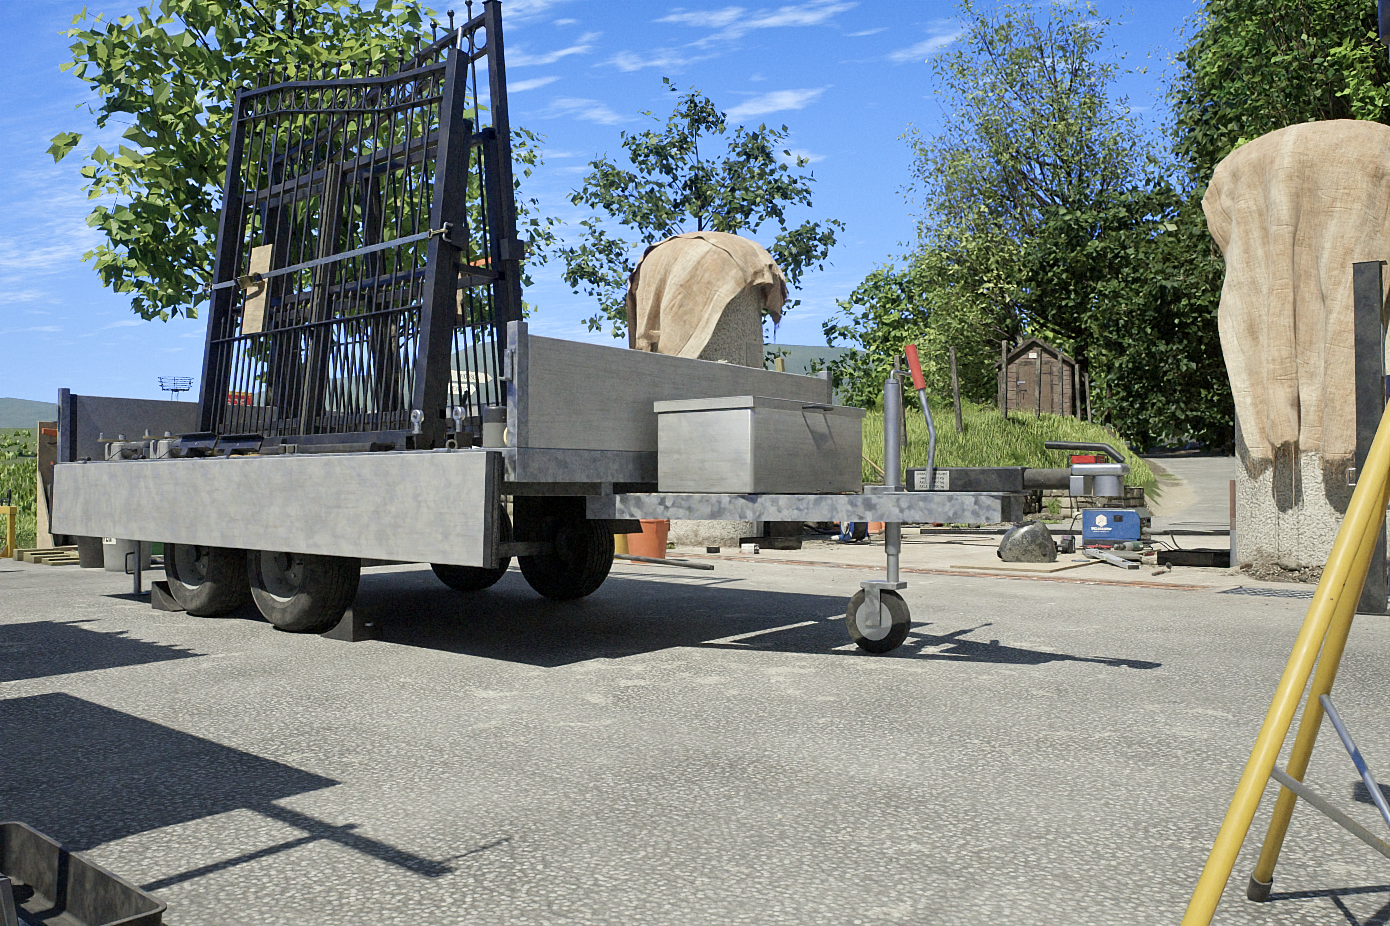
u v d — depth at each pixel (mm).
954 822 1560
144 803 1631
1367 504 851
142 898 1078
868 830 1527
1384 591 3973
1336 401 5525
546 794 1708
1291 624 3689
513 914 1224
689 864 1391
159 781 1755
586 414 2940
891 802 1662
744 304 8673
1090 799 1666
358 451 3805
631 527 4457
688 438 3008
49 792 1678
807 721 2240
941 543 8857
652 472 3161
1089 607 4279
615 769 1861
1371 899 1235
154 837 1473
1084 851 1427
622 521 4430
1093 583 5362
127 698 2437
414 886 1308
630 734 2124
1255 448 5972
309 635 3494
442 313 3871
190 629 3614
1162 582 5350
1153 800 1655
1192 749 1972
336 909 1232
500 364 4159
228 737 2072
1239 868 1350
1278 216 5762
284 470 3347
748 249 8570
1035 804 1644
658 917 1218
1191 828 1515
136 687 2571
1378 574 3941
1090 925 1183
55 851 1220
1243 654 3067
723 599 4627
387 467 3010
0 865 1285
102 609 4166
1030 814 1594
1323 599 834
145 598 4582
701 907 1247
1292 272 5728
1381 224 5550
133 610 4143
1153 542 7950
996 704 2401
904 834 1508
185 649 3175
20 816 1552
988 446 15960
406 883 1317
